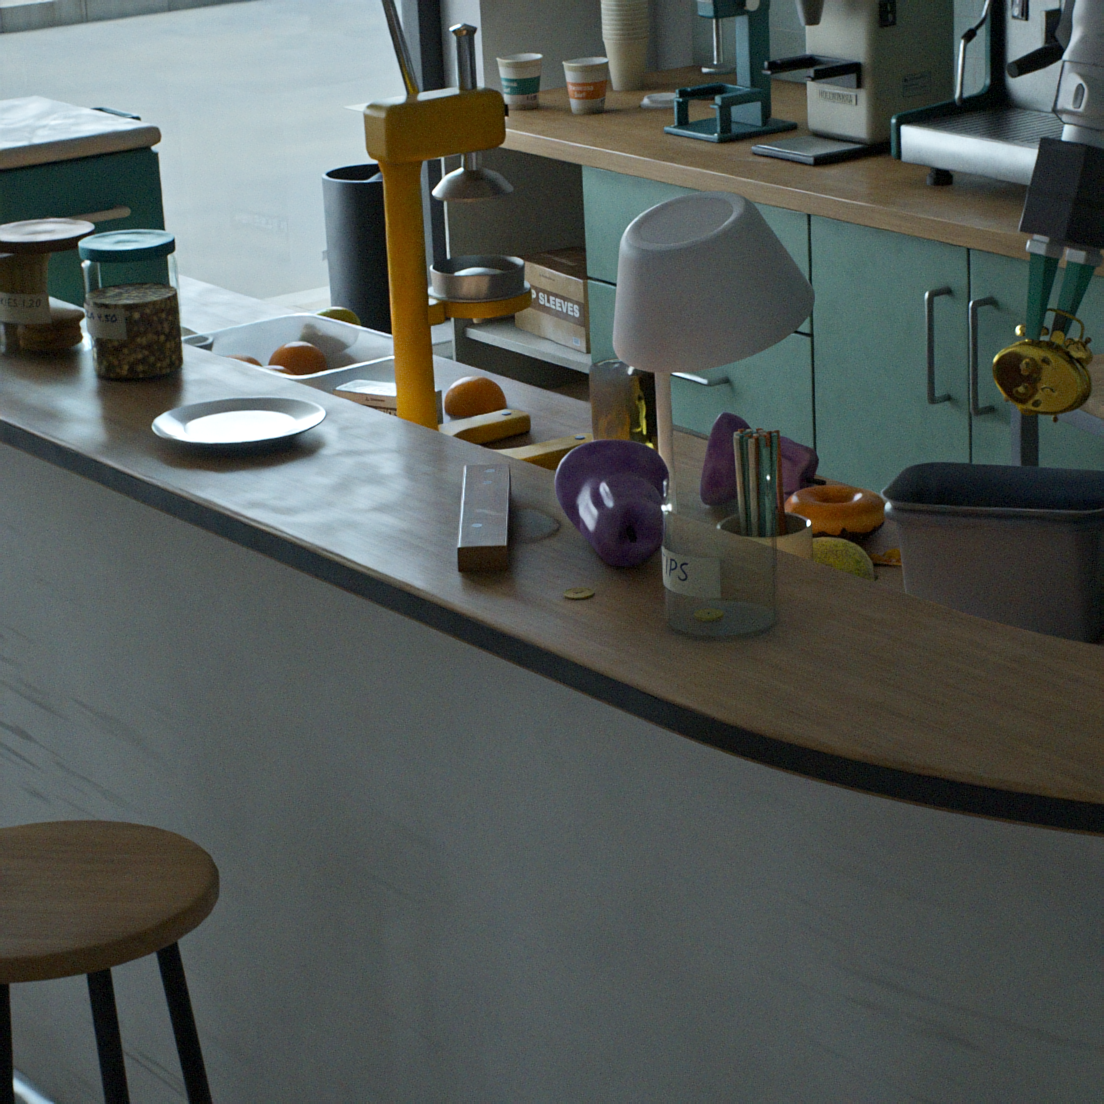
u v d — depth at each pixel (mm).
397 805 3159
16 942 2850
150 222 4360
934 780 2282
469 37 3501
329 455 3130
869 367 4977
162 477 3085
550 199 6025
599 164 5410
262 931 3454
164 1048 3718
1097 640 2973
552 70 6123
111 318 3416
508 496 2892
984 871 2478
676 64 6215
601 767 2847
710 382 5258
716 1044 2790
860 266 4944
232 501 2997
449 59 6117
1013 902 2469
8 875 2997
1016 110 5023
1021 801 2249
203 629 3419
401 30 3514
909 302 4868
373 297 5598
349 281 5603
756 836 2677
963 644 2527
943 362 4834
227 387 3398
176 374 3461
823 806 2593
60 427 3276
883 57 5188
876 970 2585
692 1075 2831
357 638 3154
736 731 2395
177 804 3558
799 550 2924
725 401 5295
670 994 2833
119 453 3173
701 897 2762
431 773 3092
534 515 2907
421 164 3490
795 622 2596
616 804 2839
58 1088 3994
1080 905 2436
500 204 5963
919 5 5208
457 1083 3176
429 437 3175
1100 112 2999
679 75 6052
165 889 2944
